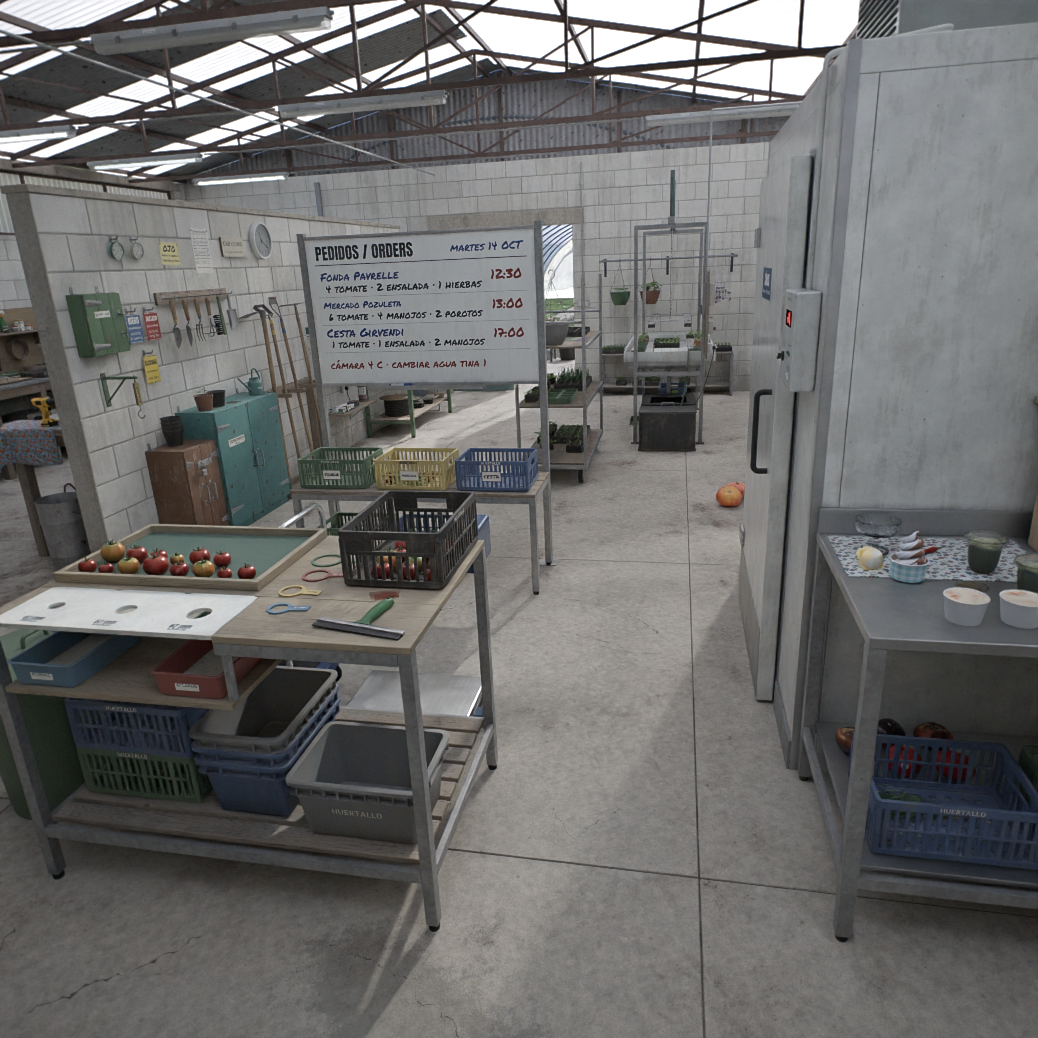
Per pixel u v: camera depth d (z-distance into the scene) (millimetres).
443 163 9983
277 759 2132
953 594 1768
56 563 4708
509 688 3258
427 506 5793
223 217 5610
